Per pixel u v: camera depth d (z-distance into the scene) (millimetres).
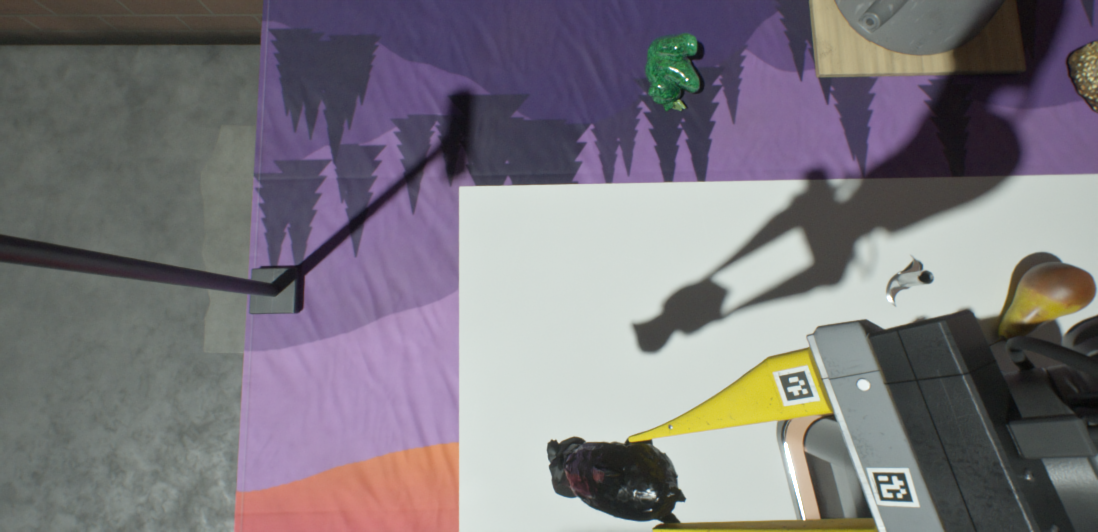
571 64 699
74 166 1525
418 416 637
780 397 265
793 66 700
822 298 657
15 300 1473
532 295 656
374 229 668
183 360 1453
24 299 1473
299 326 651
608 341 649
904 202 674
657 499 304
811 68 699
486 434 633
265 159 679
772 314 654
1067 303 597
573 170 679
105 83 1560
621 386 642
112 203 1511
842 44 692
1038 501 156
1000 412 164
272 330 650
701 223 669
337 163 679
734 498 625
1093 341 182
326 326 651
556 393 640
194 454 1419
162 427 1429
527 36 704
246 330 650
